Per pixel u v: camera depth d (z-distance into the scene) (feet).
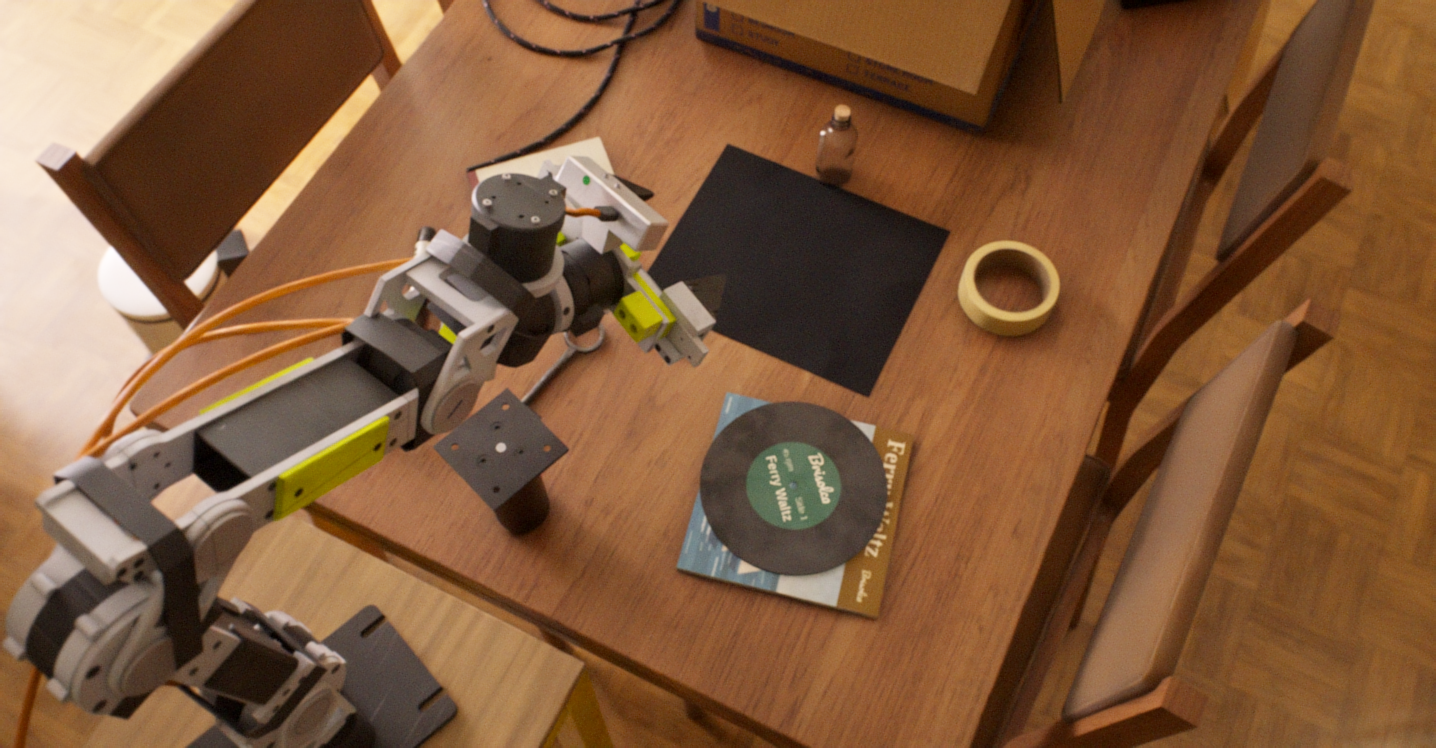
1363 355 6.908
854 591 3.638
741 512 3.744
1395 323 7.009
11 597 6.159
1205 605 6.212
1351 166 7.535
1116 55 4.671
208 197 4.312
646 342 3.110
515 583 3.663
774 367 4.018
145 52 7.852
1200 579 3.275
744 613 3.628
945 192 4.359
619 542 3.728
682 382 3.988
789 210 4.310
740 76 4.600
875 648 3.583
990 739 4.426
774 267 4.198
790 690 3.523
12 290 7.005
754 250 4.229
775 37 4.492
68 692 2.215
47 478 6.464
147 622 2.218
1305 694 6.006
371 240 4.234
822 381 3.996
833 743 3.455
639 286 3.069
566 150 4.390
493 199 2.685
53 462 6.507
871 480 3.799
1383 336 6.968
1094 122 4.516
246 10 4.193
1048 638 4.721
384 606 3.620
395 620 3.600
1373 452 6.625
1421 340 6.958
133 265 4.249
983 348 4.061
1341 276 7.155
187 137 4.135
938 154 4.438
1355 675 6.053
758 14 4.071
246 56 4.233
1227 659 6.083
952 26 3.867
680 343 3.125
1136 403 5.303
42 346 6.836
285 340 4.042
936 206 4.330
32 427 6.602
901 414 3.943
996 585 3.678
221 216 4.400
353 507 3.771
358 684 3.478
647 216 2.898
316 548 3.702
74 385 6.724
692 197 4.336
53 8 8.019
